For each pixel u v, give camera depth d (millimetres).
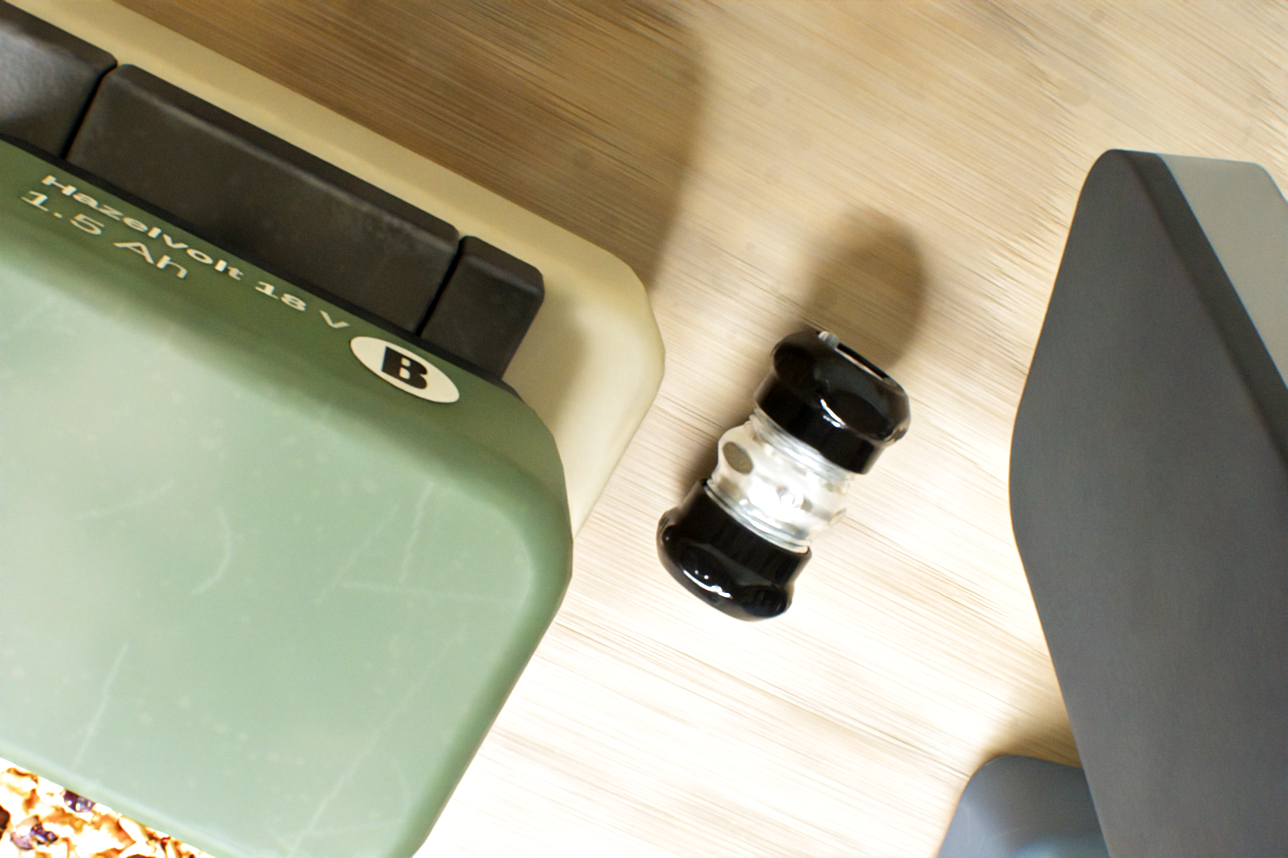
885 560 380
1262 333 68
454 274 293
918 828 400
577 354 315
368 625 249
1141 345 76
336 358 250
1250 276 71
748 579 347
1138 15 349
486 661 252
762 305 361
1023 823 364
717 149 351
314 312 265
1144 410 75
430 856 393
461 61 343
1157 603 72
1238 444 66
